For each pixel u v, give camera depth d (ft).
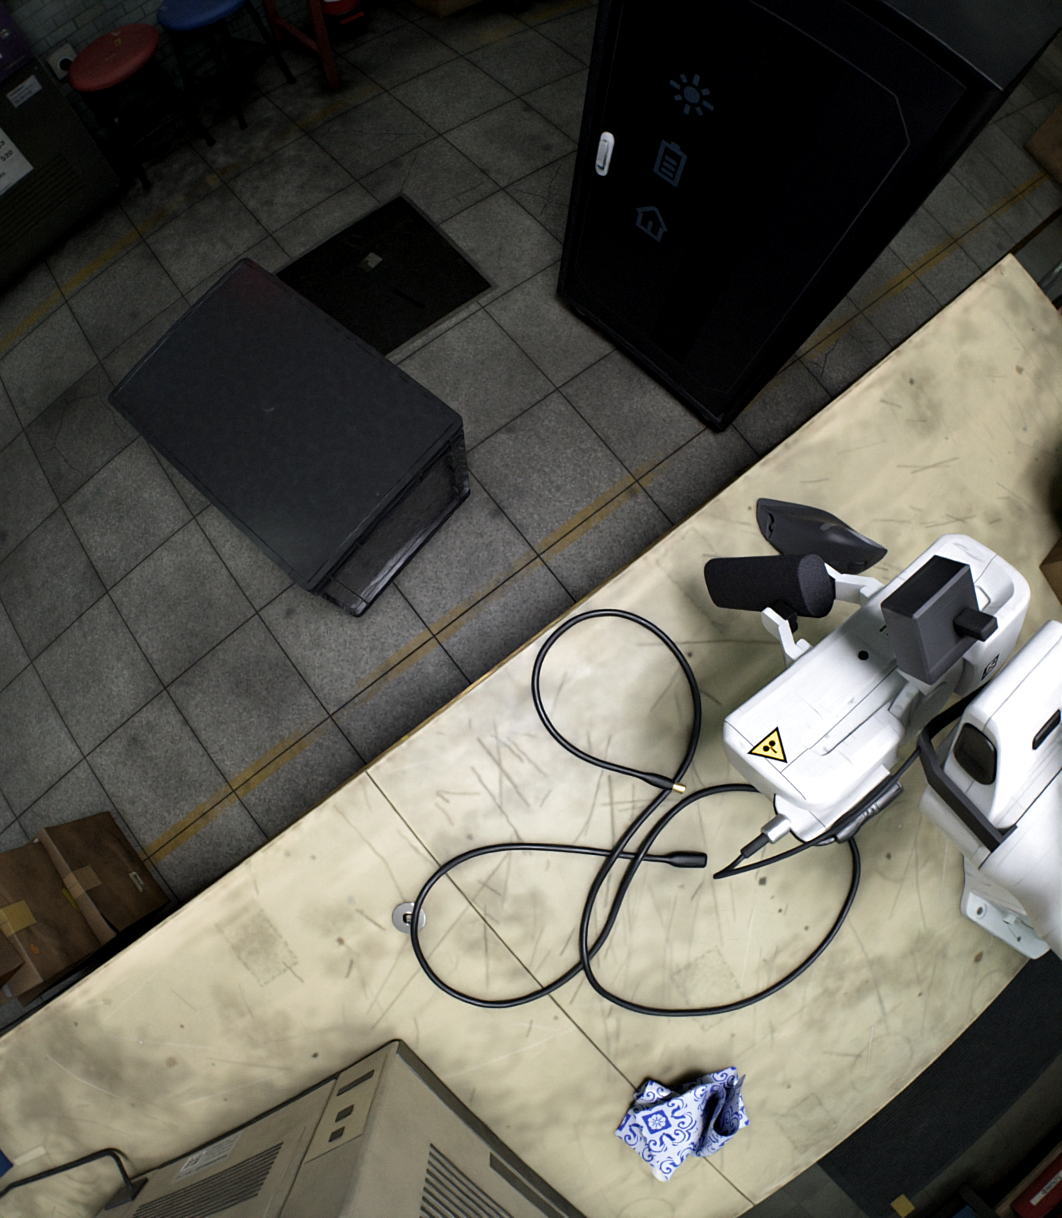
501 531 4.974
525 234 5.318
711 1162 1.630
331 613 4.898
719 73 2.247
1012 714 0.684
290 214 5.367
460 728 1.816
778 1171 1.617
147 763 4.750
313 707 4.810
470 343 5.174
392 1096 1.407
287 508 3.576
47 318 5.267
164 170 5.481
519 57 5.652
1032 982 4.435
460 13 5.773
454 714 1.821
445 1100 1.594
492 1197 1.340
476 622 4.888
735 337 3.786
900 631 0.852
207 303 3.753
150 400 3.669
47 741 4.764
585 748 1.809
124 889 4.187
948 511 1.898
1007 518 1.896
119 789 4.721
